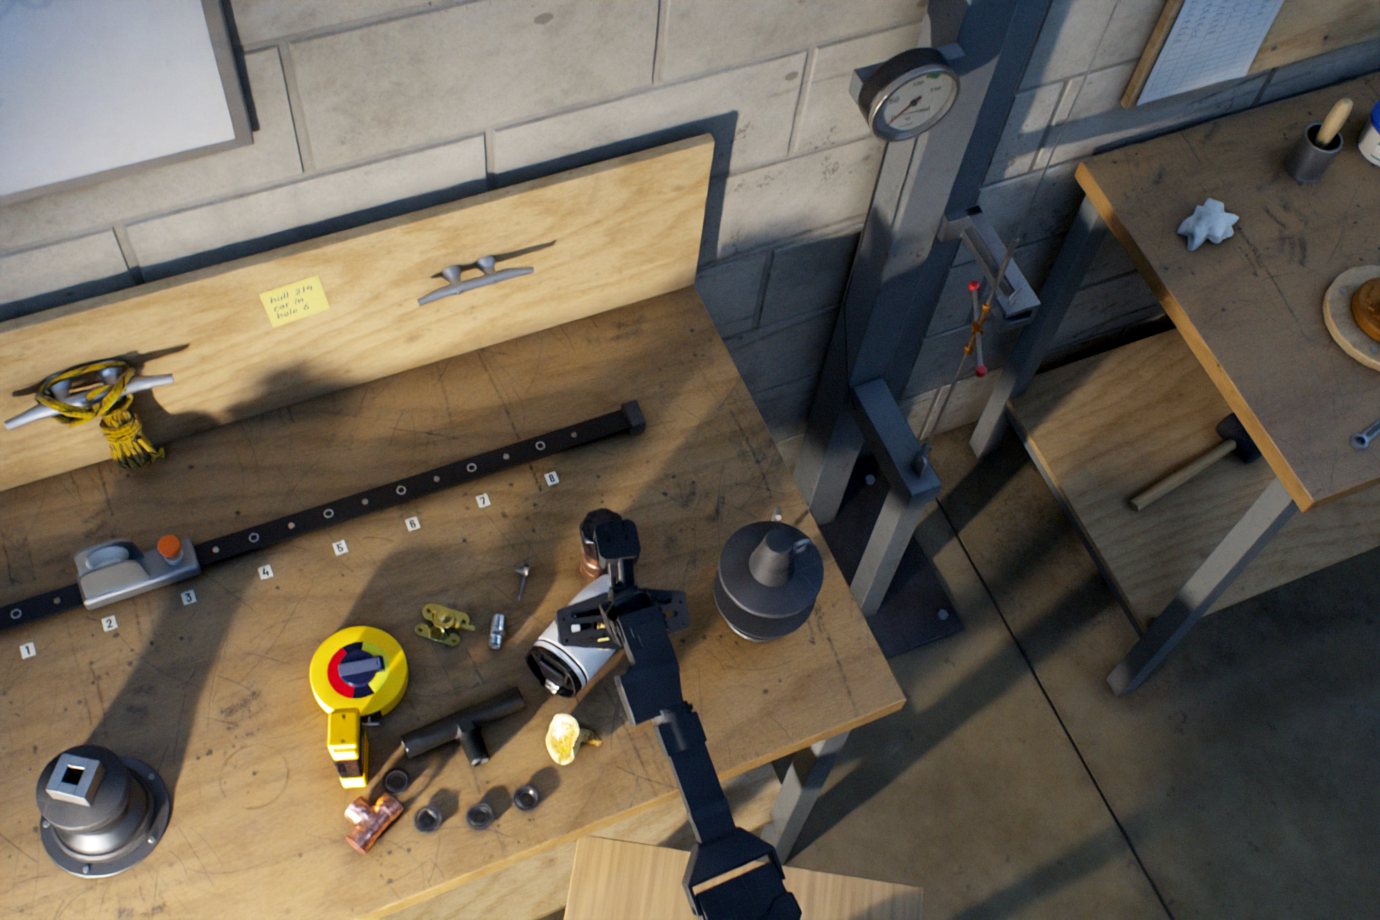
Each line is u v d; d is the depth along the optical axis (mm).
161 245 1834
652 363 2246
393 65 1745
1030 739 2983
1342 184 2558
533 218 2023
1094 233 2627
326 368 2112
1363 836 2955
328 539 2055
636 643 1625
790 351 2710
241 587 2009
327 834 1864
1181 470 2999
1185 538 2962
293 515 2048
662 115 2017
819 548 2123
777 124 2138
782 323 2615
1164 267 2432
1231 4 2312
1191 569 2929
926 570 3131
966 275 2745
